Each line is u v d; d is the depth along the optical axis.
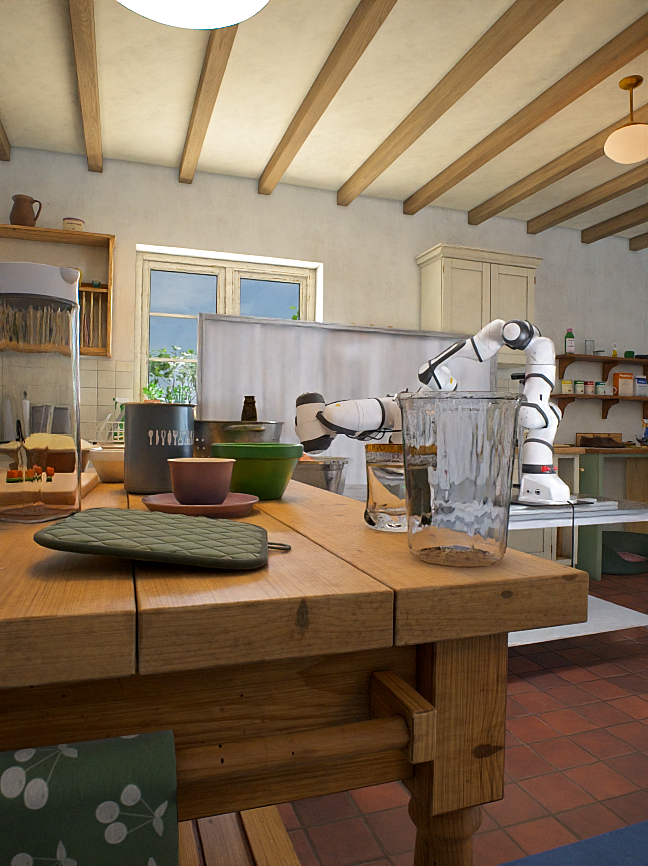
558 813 1.520
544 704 2.152
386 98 2.817
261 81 2.689
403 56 2.487
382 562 0.500
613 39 2.316
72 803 0.336
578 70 2.505
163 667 0.364
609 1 2.113
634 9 2.148
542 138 3.171
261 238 3.798
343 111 2.943
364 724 0.419
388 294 4.089
